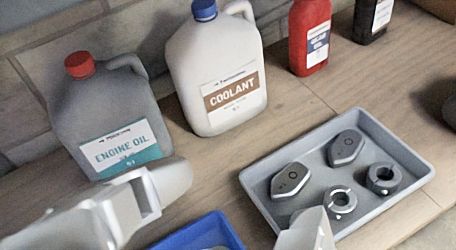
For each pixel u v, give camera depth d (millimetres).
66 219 120
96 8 823
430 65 920
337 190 701
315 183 754
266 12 1065
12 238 117
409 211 691
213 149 852
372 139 800
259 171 764
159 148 792
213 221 714
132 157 776
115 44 897
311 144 798
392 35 1012
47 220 124
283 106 905
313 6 820
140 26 901
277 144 835
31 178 878
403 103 856
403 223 679
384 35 1016
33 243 108
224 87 784
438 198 699
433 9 1034
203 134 867
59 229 113
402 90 881
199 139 878
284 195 721
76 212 125
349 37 1033
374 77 922
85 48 867
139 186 186
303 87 936
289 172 750
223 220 691
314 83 939
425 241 849
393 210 697
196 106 797
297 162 764
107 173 777
